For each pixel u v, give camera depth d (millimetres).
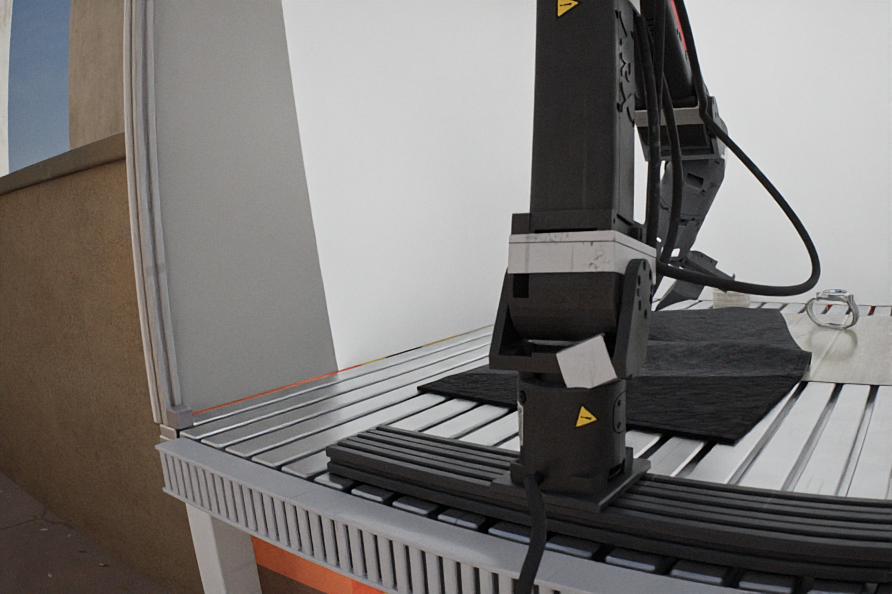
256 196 717
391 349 881
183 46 638
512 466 394
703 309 1017
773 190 528
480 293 1024
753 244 1060
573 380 366
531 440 381
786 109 992
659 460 469
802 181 994
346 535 429
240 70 693
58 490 2138
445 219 958
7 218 2092
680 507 349
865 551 265
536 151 402
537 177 400
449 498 423
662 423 535
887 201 907
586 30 393
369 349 851
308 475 493
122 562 1895
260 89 714
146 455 1664
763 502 338
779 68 987
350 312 825
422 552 389
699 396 594
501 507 400
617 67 389
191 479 548
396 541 395
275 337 741
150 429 1628
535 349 419
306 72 761
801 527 301
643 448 496
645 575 325
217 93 673
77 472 1987
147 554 1774
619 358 358
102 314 1701
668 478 388
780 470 421
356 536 419
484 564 356
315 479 485
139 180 591
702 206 654
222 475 507
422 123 916
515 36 1085
